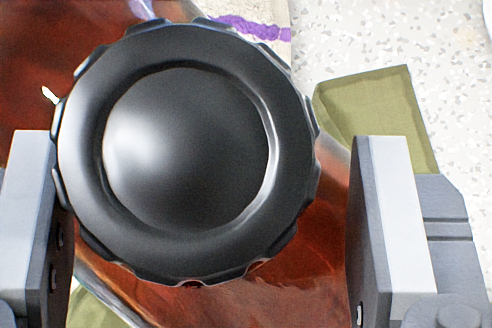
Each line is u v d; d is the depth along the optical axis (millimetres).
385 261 164
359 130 612
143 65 164
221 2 611
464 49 629
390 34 630
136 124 163
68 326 546
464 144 613
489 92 622
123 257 164
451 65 626
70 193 164
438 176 187
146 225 164
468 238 176
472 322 152
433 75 624
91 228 164
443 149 612
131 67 163
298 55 624
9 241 165
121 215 163
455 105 620
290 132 164
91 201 163
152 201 163
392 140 186
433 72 624
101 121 163
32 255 163
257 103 164
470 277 169
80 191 163
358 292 181
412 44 629
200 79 164
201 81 164
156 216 164
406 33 630
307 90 619
